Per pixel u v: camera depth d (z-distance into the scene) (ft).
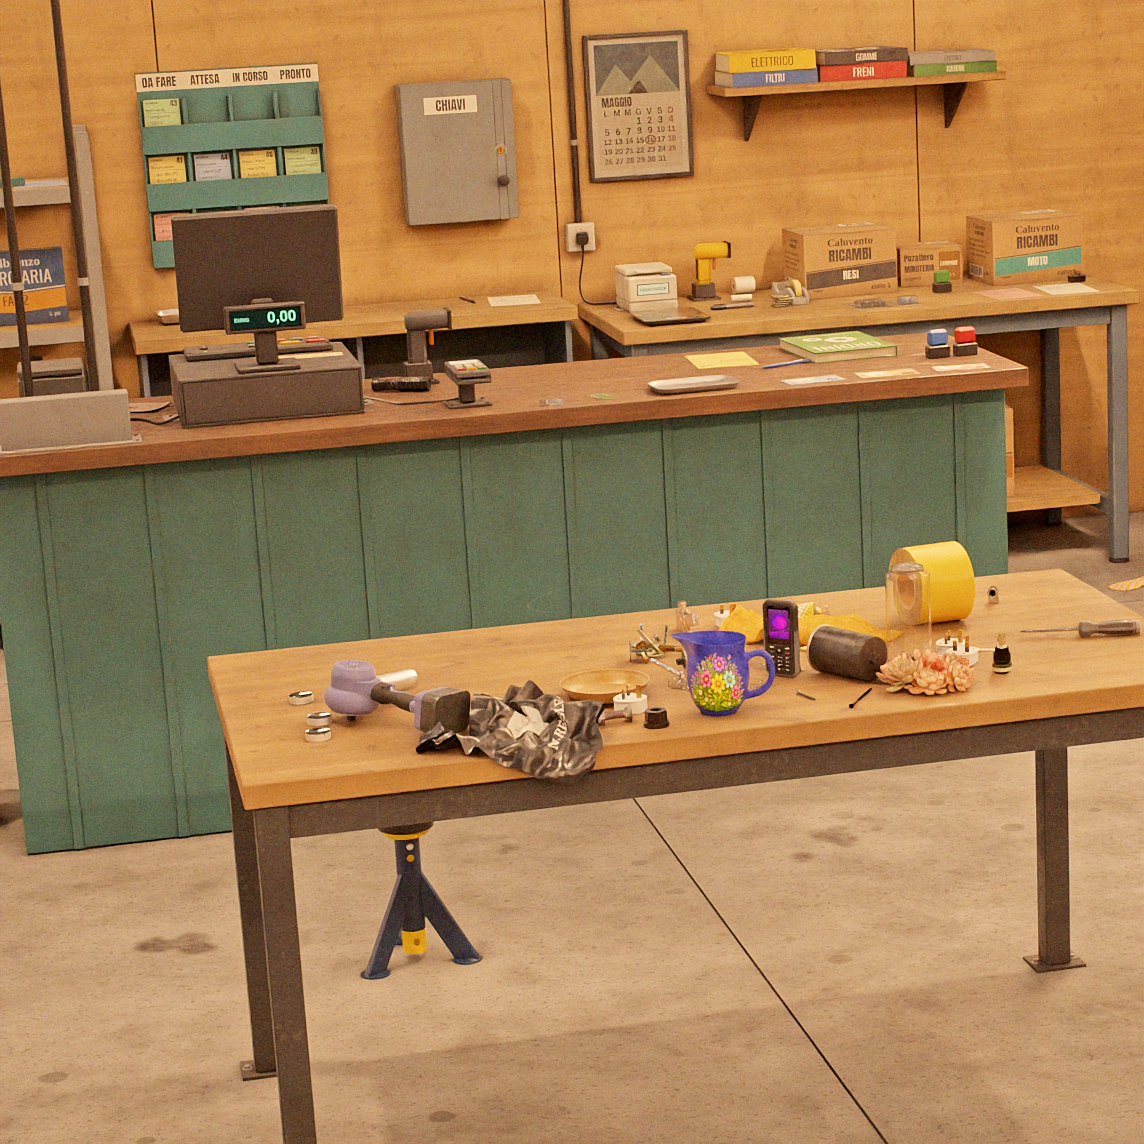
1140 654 15.066
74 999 17.769
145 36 26.817
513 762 13.760
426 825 17.867
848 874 19.380
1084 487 28.589
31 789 20.516
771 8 28.170
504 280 28.176
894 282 28.040
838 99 28.548
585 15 27.751
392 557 20.746
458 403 20.657
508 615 21.058
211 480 20.300
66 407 19.692
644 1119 15.577
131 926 19.043
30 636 20.255
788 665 14.918
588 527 21.045
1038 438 29.917
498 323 26.781
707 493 21.202
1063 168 29.281
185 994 17.762
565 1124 15.563
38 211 26.961
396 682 14.798
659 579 21.271
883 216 28.946
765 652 14.257
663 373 21.690
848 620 15.699
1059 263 28.329
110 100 26.879
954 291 27.912
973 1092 15.720
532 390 21.195
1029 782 21.209
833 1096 15.758
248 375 20.283
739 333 26.494
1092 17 28.975
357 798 13.747
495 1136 15.452
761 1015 16.970
